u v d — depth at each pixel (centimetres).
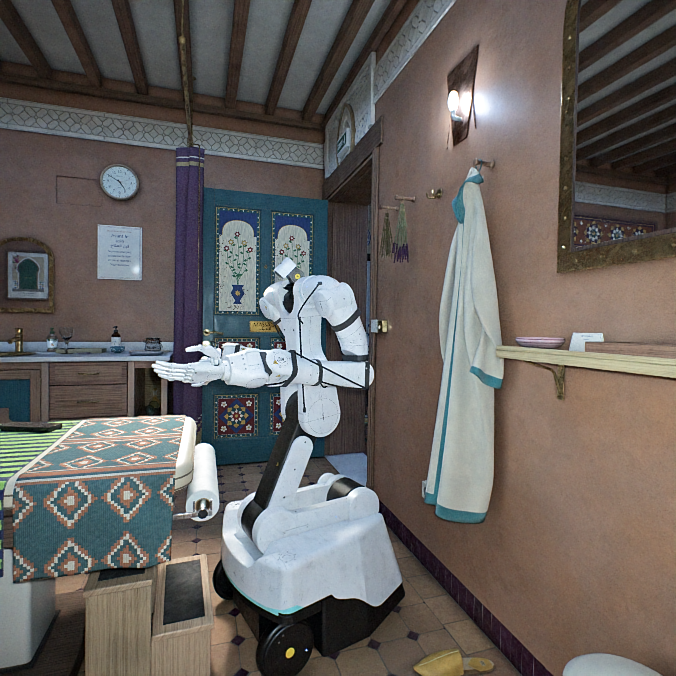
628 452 101.4
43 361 258.0
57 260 306.6
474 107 160.7
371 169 274.4
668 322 92.9
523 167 135.7
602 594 107.7
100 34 265.3
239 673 133.6
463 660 139.3
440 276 182.8
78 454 121.5
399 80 223.1
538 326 129.0
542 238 127.7
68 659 125.6
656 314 95.4
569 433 117.8
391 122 232.3
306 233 343.5
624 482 102.3
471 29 162.8
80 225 310.4
